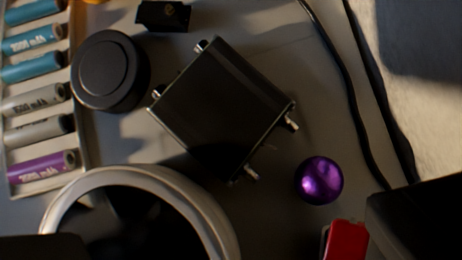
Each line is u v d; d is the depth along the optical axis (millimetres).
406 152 283
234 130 205
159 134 208
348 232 205
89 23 209
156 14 215
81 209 124
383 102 306
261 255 204
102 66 182
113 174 143
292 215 228
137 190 147
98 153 178
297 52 285
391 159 280
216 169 189
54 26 177
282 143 249
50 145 154
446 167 220
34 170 133
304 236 224
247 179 226
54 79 172
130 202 142
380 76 296
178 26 233
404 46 237
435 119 219
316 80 282
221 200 210
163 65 230
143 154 196
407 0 217
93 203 129
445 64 192
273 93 227
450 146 208
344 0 342
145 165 174
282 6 296
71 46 188
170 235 145
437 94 209
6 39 150
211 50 219
